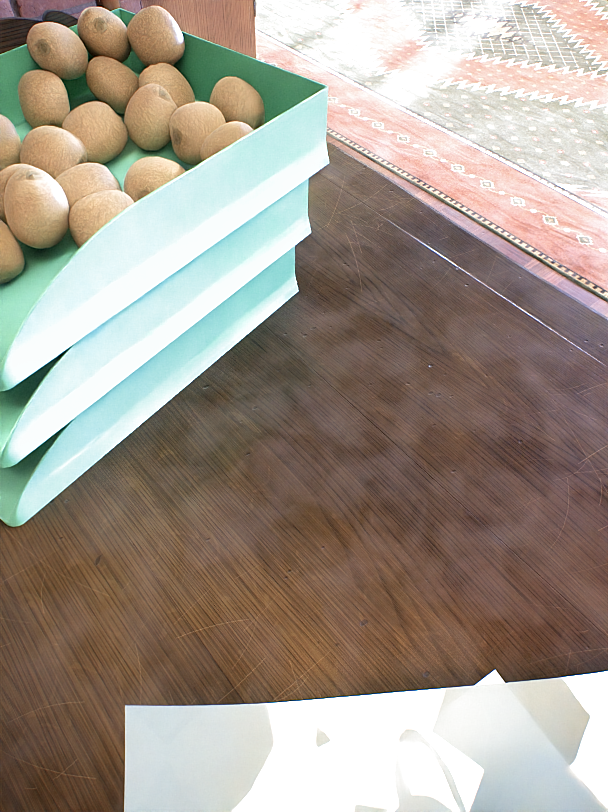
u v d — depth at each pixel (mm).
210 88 563
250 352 552
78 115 483
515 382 532
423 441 493
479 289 607
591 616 407
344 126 2280
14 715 367
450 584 419
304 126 480
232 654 390
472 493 464
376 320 578
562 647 394
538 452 487
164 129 499
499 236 1883
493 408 514
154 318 453
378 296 599
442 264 630
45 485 449
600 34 2818
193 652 390
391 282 612
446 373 538
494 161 2139
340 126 2280
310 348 555
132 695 374
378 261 632
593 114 2353
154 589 416
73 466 462
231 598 412
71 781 346
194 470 474
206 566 426
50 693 375
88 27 522
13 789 344
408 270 624
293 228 543
